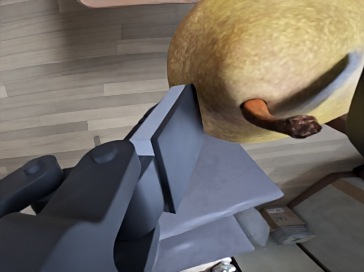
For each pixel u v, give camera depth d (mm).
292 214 2123
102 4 265
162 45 957
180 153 50
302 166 1709
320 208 1922
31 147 1352
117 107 1189
